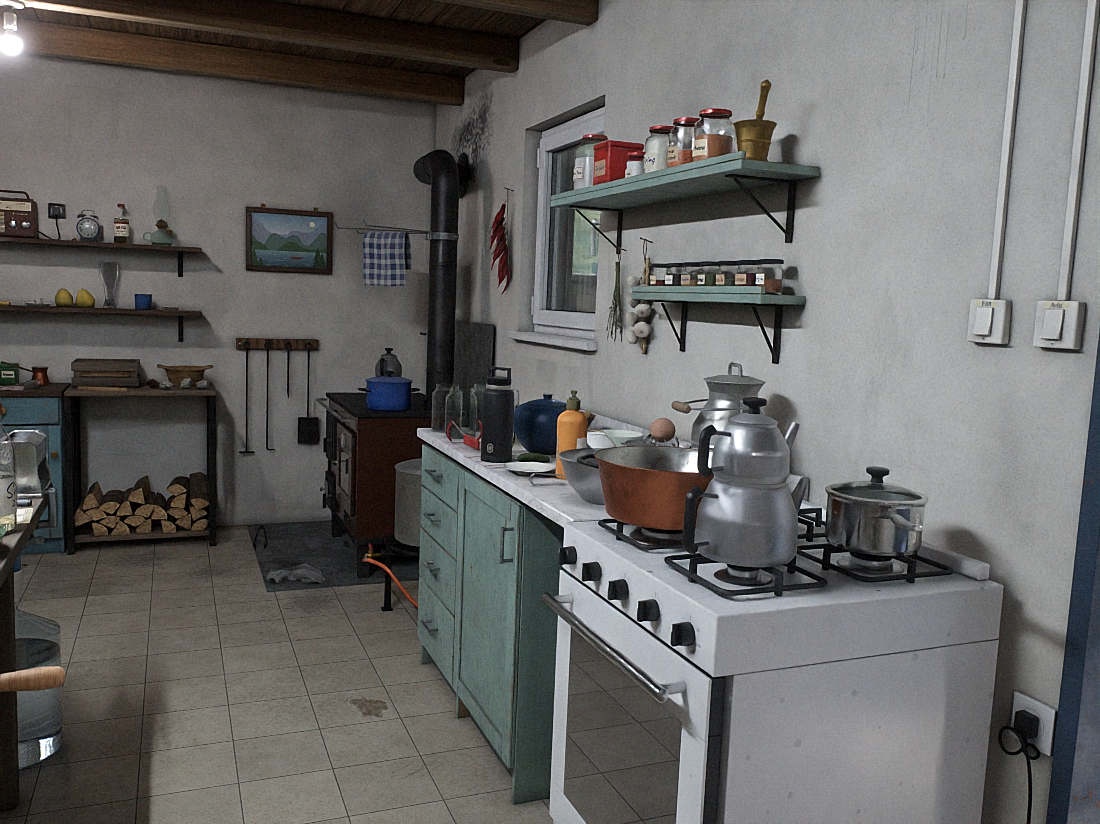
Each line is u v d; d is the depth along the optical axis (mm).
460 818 2354
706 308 2619
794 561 1642
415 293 5384
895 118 1931
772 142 2327
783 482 1558
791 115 2255
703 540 1566
